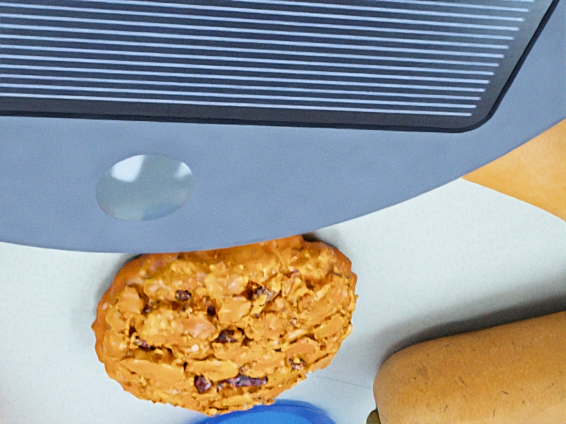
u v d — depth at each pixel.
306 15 0.147
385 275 0.355
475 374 0.363
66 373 0.366
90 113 0.154
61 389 0.373
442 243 0.347
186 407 0.363
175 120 0.159
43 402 0.378
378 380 0.378
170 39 0.146
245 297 0.317
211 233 0.180
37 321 0.340
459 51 0.158
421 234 0.341
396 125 0.168
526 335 0.368
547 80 0.166
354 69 0.157
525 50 0.161
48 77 0.148
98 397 0.381
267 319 0.322
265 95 0.158
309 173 0.173
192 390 0.347
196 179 0.169
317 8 0.147
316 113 0.162
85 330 0.349
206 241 0.181
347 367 0.396
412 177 0.178
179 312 0.315
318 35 0.150
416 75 0.160
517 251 0.358
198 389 0.346
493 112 0.170
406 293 0.365
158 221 0.175
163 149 0.162
